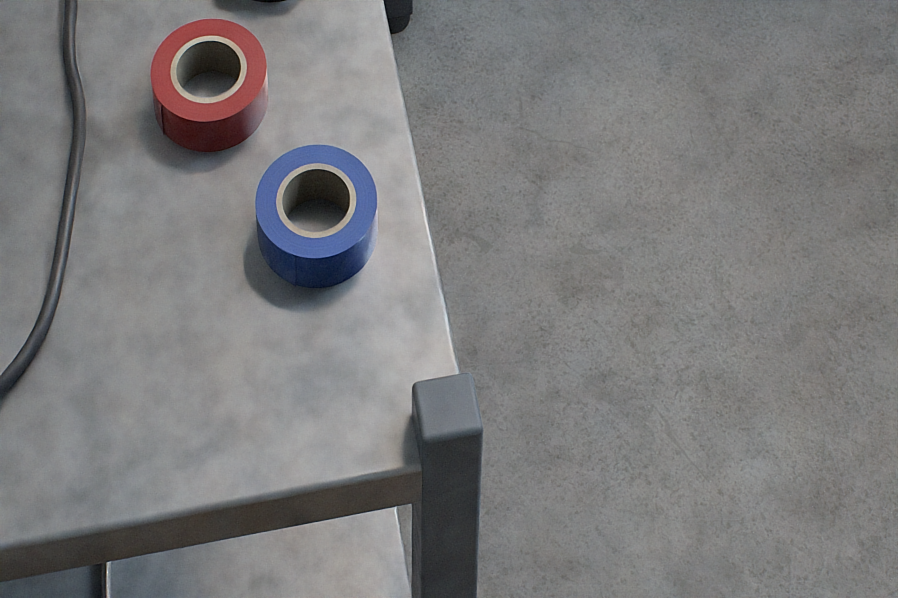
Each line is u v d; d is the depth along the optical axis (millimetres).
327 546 1330
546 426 2030
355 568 1322
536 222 2174
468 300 2115
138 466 924
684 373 2068
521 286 2126
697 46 2322
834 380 2066
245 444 931
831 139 2247
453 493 941
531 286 2126
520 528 1964
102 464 924
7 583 1310
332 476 923
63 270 978
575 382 2060
